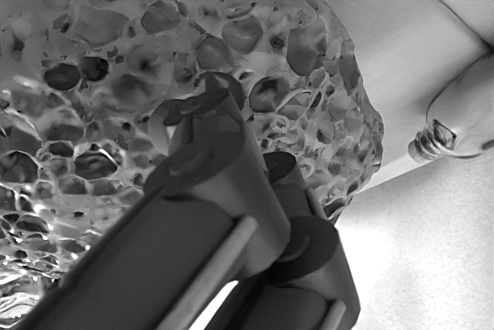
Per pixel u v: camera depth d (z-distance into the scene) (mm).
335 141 126
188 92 97
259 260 50
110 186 111
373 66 204
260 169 52
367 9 162
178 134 64
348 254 445
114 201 112
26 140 102
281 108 114
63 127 100
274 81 109
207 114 68
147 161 104
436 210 384
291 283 55
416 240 394
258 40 99
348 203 162
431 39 189
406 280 397
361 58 195
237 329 51
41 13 87
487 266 345
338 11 161
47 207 111
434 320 372
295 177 80
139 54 95
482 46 202
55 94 93
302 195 78
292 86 109
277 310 53
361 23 170
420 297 385
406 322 391
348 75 132
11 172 107
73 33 87
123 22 91
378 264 420
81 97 93
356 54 191
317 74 114
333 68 119
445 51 201
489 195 351
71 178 109
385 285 411
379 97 236
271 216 51
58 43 87
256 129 112
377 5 161
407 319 391
